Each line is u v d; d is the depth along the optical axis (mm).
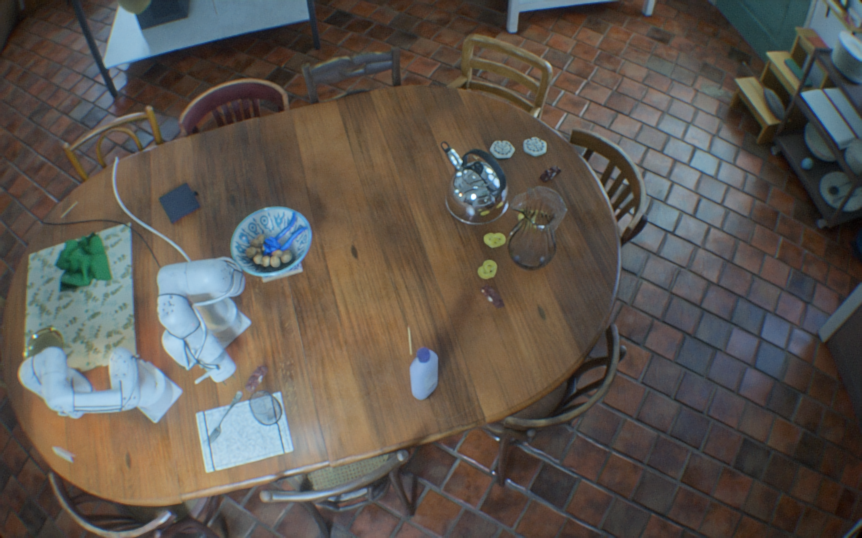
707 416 2486
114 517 1740
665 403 2523
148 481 1637
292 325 1903
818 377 2540
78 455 1668
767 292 2790
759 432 2425
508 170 2210
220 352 1670
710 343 2660
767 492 2278
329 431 1725
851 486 2226
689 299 2781
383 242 2057
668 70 3624
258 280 1990
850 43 2434
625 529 2251
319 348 1862
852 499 2186
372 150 2271
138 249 2064
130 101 3580
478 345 1858
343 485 1534
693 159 3232
